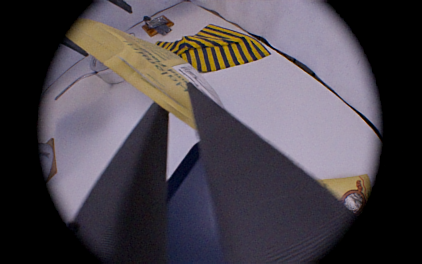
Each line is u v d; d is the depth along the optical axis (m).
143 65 0.092
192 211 0.418
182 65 0.155
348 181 0.355
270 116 0.513
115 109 0.630
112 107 0.638
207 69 0.633
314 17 0.427
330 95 0.513
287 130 0.483
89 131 0.602
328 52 0.463
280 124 0.495
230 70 0.627
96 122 0.616
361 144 0.423
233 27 0.758
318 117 0.485
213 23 0.799
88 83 0.745
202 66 0.638
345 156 0.419
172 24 0.844
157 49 0.142
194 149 0.439
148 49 0.124
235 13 0.724
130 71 0.077
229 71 0.626
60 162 0.559
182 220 0.411
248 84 0.583
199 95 0.063
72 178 0.519
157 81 0.090
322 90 0.527
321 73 0.533
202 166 0.469
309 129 0.473
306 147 0.451
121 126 0.586
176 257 0.371
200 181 0.451
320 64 0.519
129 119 0.594
